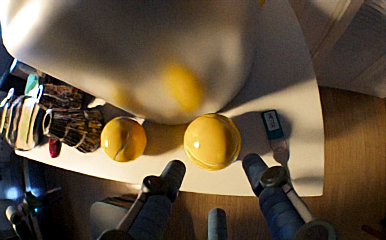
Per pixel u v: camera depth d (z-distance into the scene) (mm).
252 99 195
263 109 190
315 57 537
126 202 869
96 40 50
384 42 234
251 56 147
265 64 195
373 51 321
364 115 690
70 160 268
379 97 643
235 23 77
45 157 303
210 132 139
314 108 172
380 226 535
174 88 112
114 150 170
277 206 55
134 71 81
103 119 249
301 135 174
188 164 206
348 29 305
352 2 187
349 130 724
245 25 86
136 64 75
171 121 191
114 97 113
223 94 161
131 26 51
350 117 727
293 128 178
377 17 168
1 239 972
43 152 308
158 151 219
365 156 668
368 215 599
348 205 671
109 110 251
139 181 221
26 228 378
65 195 1247
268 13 200
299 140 174
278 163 178
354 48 375
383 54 291
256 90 194
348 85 656
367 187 636
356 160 690
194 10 55
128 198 987
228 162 150
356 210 643
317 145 167
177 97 127
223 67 114
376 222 559
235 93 184
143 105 132
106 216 786
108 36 51
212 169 155
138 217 60
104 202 804
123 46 60
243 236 834
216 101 167
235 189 188
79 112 211
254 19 92
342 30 321
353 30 296
